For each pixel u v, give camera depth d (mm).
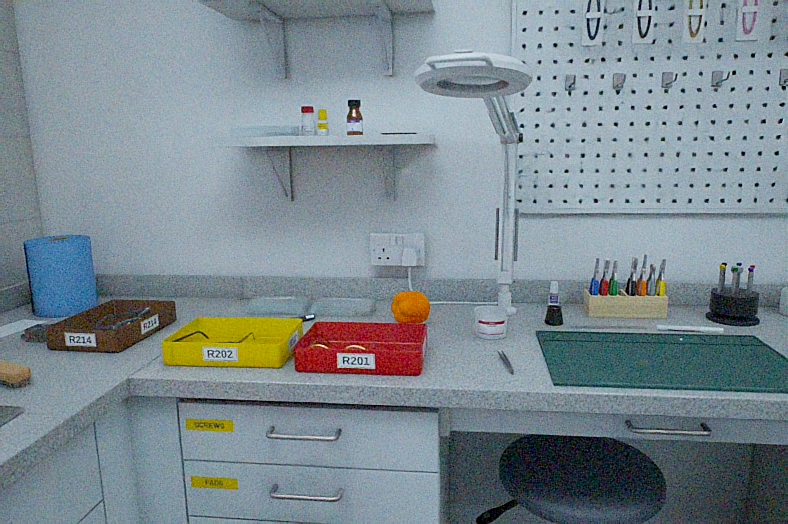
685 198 1486
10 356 1230
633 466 1302
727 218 1498
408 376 1094
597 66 1450
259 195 1631
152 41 1583
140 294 1710
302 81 1557
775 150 1439
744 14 1347
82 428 982
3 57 1577
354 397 1065
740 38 1357
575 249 1559
